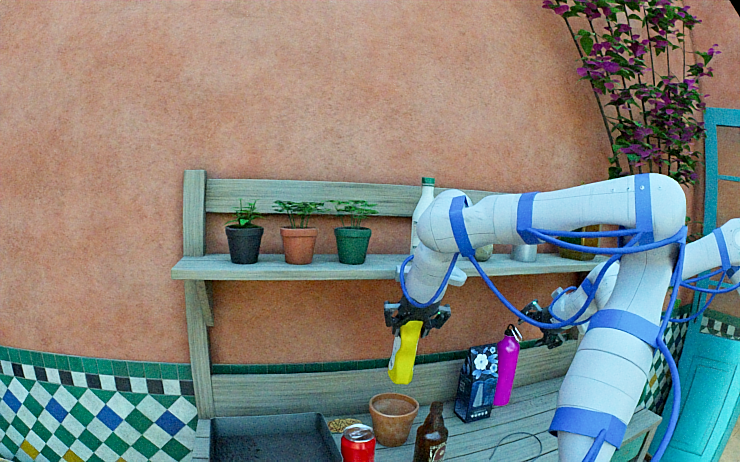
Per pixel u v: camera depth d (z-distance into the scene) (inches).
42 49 28.26
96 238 33.30
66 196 31.81
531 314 36.60
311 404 38.79
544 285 47.34
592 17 37.42
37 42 27.86
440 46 39.59
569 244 15.51
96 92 31.21
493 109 42.18
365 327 41.64
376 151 39.41
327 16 36.15
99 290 33.96
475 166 42.45
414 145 40.34
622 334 12.29
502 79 42.02
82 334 33.84
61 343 33.19
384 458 32.06
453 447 33.54
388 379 40.60
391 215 39.47
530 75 42.98
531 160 44.36
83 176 32.11
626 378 11.34
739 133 46.51
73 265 32.86
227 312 37.76
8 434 31.19
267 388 37.38
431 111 40.32
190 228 33.61
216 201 35.02
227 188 35.13
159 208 34.75
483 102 41.74
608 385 11.48
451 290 43.69
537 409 39.47
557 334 33.62
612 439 10.49
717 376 48.34
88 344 34.13
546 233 17.35
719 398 47.16
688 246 21.37
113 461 35.79
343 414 39.88
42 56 28.44
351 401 39.88
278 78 35.96
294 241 32.27
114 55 31.10
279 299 38.93
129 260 34.53
